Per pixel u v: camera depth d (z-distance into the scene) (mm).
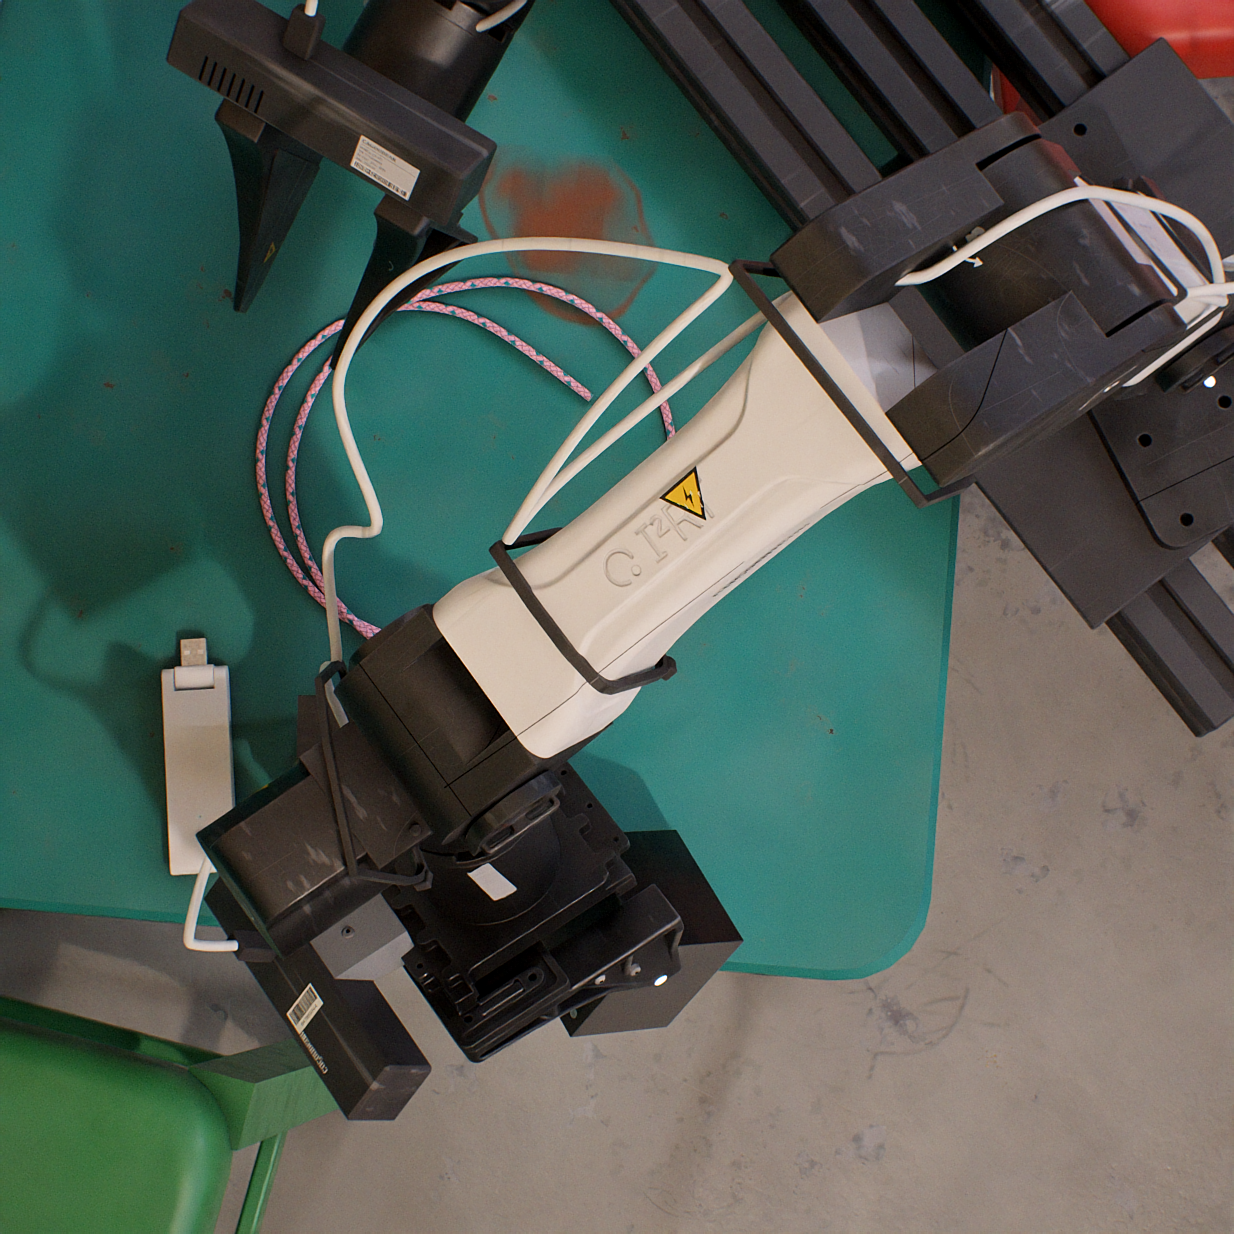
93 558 1375
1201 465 1328
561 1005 1201
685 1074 2058
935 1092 2058
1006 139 959
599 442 977
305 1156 2047
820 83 1410
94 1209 1600
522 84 1409
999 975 2069
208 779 1350
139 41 1410
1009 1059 2061
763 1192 2047
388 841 1071
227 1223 2041
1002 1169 2051
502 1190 2046
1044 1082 2059
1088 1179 2051
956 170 945
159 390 1387
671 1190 2047
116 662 1369
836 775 1365
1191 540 1324
